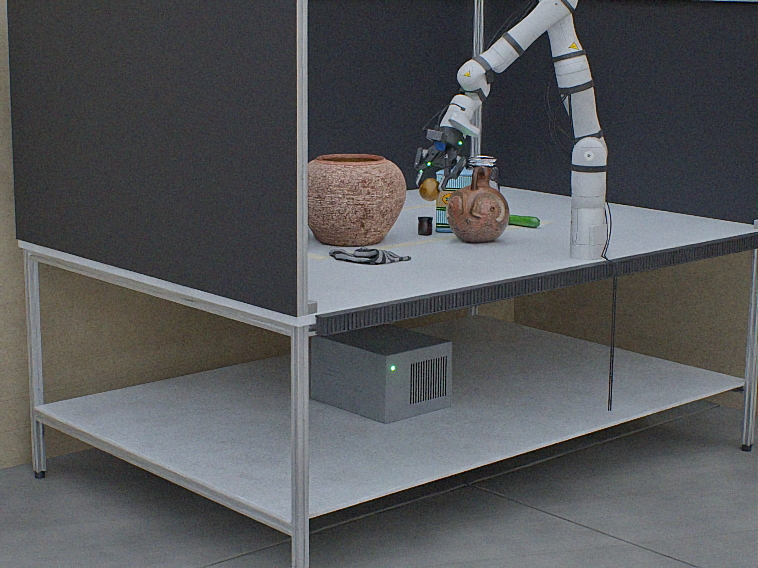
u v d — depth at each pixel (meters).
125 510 4.142
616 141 4.981
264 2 3.255
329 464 3.854
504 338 5.205
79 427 4.156
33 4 4.008
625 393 4.532
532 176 5.286
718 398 5.231
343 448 3.985
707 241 4.337
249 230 3.407
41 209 4.121
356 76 5.030
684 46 4.722
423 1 5.183
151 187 3.689
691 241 4.317
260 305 3.414
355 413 4.296
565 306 5.719
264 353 5.100
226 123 3.419
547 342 5.154
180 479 3.811
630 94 4.910
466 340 5.172
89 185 3.911
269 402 4.404
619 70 4.931
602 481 4.417
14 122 4.172
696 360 5.282
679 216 4.765
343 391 4.324
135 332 4.728
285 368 4.784
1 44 4.255
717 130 4.671
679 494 4.310
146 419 4.224
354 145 5.073
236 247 3.454
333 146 5.010
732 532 4.017
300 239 3.294
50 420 4.281
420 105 5.253
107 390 4.691
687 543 3.937
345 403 4.324
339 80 4.982
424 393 4.290
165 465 3.843
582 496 4.289
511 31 3.920
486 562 3.801
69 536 3.946
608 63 4.962
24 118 4.126
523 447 4.006
